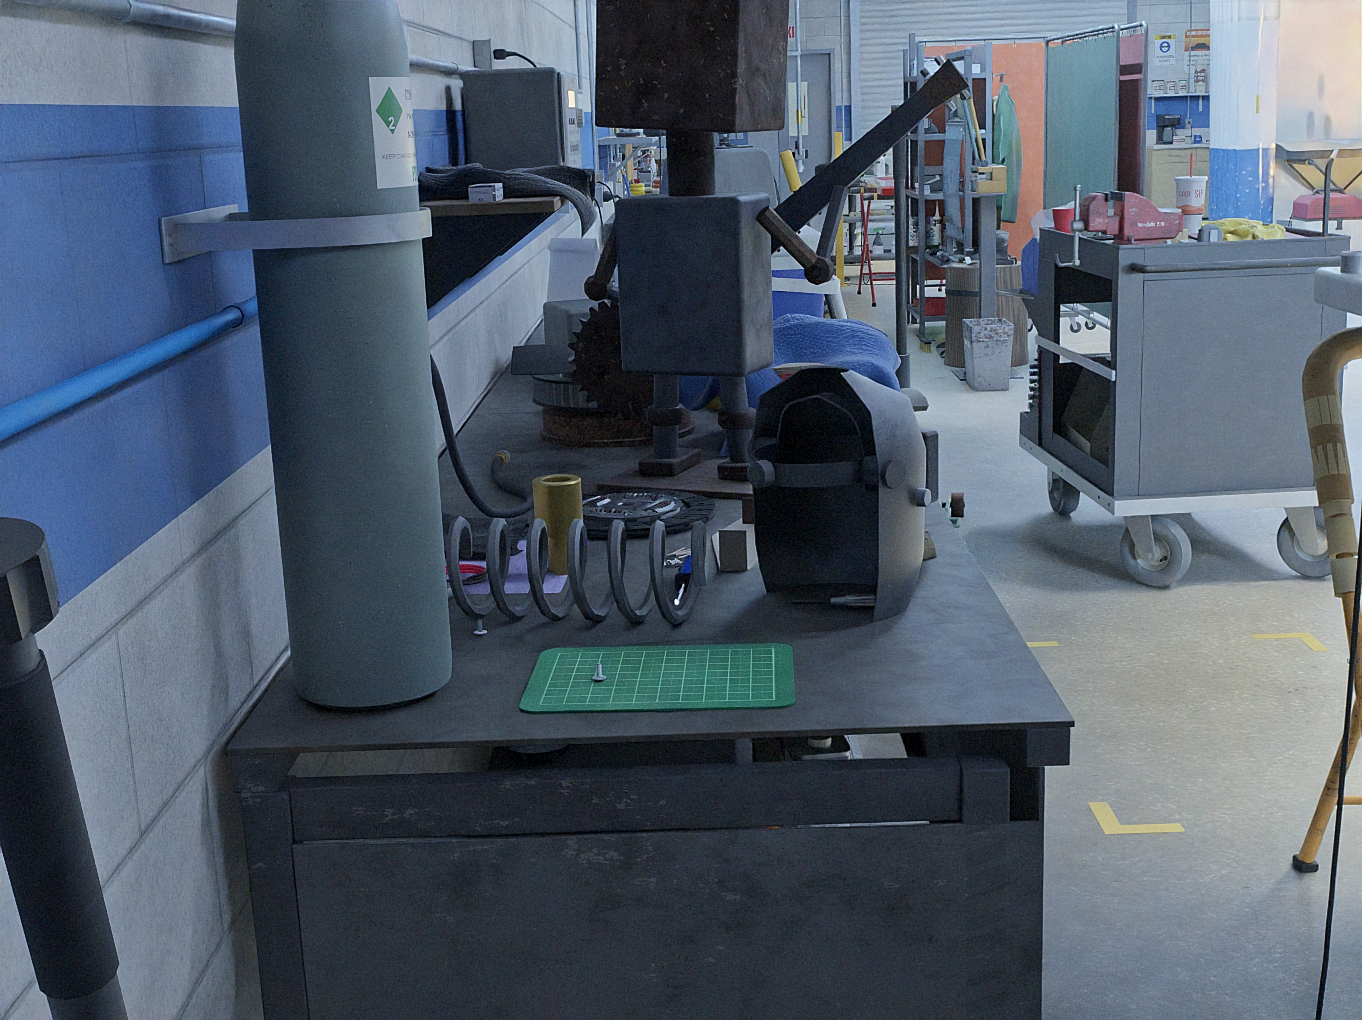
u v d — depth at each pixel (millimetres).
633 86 2705
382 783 1776
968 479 6658
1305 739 3859
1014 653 1959
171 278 1694
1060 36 9845
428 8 3401
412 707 1855
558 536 2333
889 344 3277
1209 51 19022
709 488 2824
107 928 731
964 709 1784
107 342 1506
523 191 3175
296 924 1798
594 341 3113
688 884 1784
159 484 1635
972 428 7697
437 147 3457
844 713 1786
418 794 1771
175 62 1731
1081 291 5737
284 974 1811
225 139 1905
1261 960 2884
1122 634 4665
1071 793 3609
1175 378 4953
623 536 2158
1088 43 9200
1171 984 2817
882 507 2048
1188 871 3225
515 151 3602
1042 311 5683
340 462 1764
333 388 1746
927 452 2166
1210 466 5021
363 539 1786
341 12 1674
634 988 1813
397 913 1794
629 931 1797
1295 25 15113
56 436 1380
